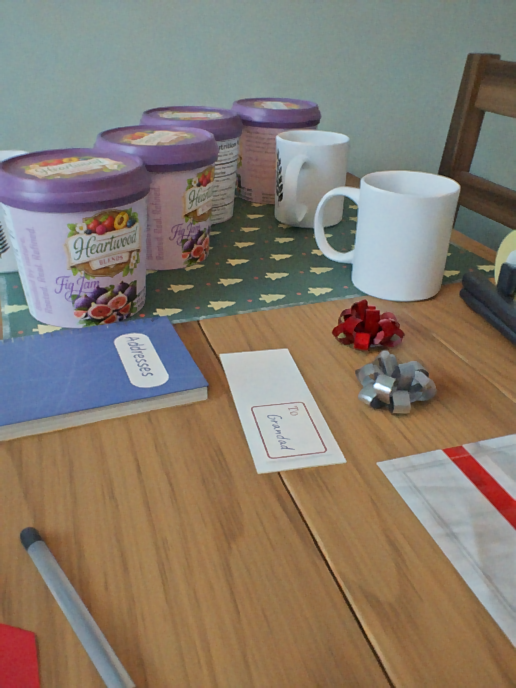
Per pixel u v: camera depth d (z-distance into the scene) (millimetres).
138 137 564
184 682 230
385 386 377
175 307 511
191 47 879
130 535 292
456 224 1167
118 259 457
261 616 255
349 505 314
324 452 347
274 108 743
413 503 314
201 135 580
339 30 932
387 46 967
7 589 264
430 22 971
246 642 245
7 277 555
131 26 843
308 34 921
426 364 440
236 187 849
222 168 673
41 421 354
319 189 677
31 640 242
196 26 868
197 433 363
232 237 667
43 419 354
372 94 996
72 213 422
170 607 258
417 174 552
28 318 486
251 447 351
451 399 402
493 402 400
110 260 452
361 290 547
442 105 1044
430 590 269
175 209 549
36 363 404
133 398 371
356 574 276
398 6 943
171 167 526
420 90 1018
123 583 268
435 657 241
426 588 270
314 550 287
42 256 441
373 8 933
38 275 452
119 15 832
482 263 619
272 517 305
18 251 453
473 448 355
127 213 446
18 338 433
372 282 533
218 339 465
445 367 437
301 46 926
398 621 255
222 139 652
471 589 270
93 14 822
